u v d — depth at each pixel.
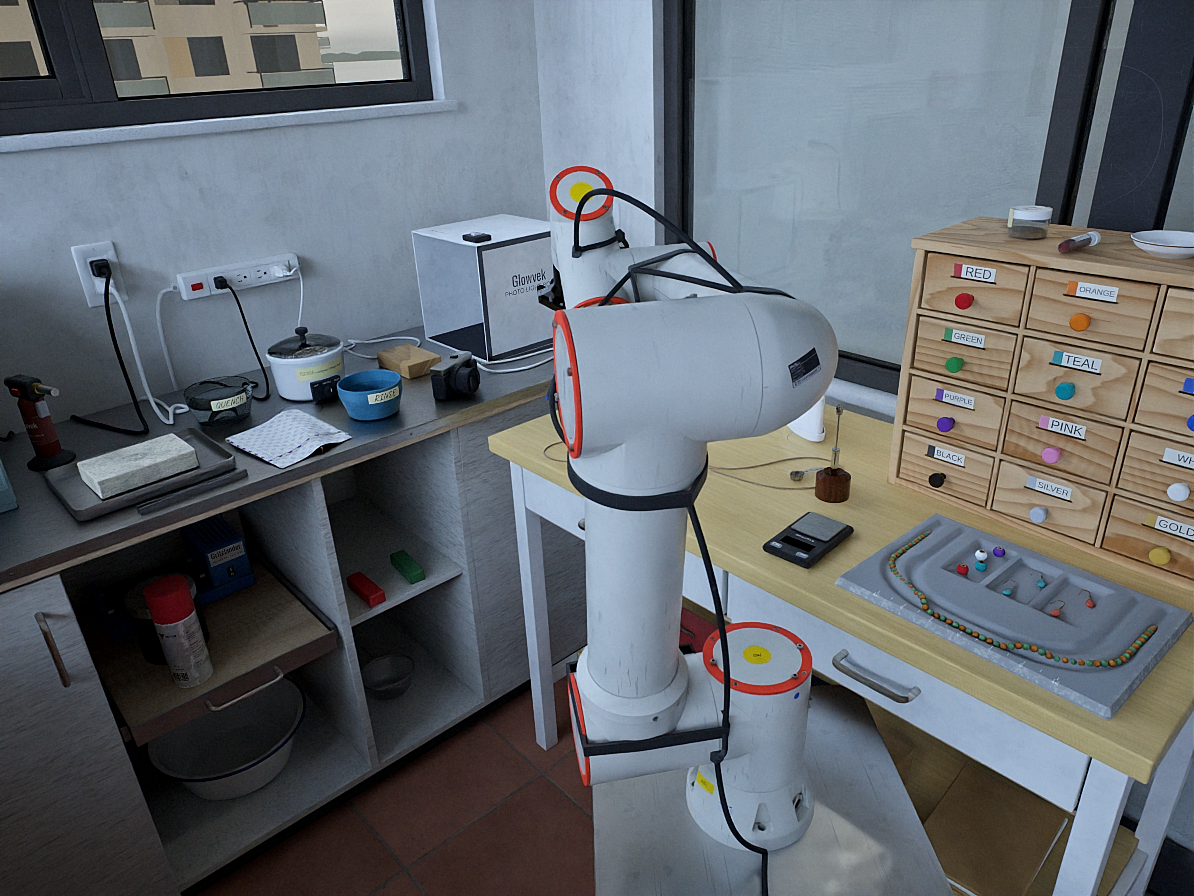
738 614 1.220
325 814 1.713
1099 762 0.870
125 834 1.362
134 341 1.542
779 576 1.099
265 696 1.822
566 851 1.613
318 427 1.469
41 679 1.203
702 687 0.869
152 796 1.665
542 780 1.772
